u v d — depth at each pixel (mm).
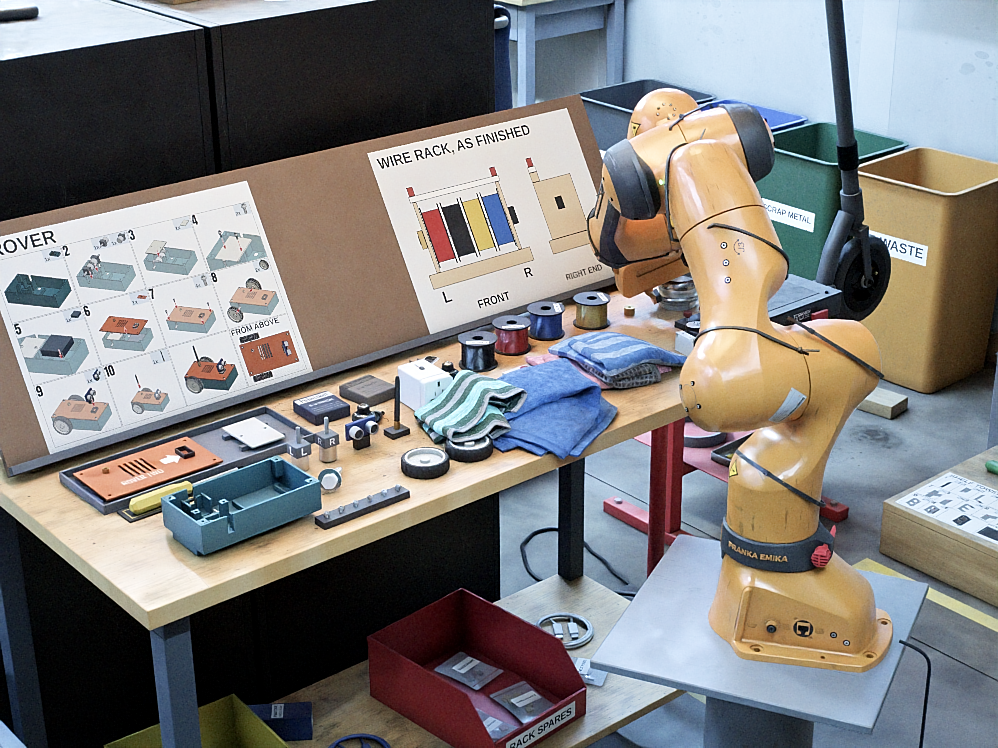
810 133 4831
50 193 2338
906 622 2025
